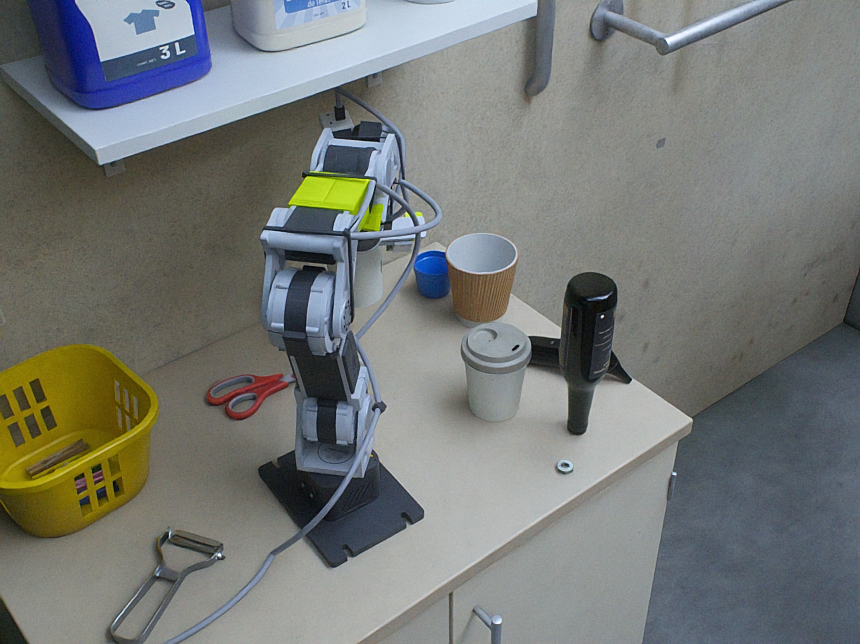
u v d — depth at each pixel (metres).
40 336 1.324
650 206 2.046
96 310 1.355
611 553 1.442
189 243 1.393
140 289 1.381
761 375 2.755
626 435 1.345
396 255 1.657
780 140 2.230
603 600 1.502
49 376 1.307
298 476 1.246
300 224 1.011
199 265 1.421
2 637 1.484
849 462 2.517
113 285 1.352
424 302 1.565
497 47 1.572
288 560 1.196
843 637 2.152
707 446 2.557
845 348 2.836
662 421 1.364
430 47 1.191
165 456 1.325
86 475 1.181
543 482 1.283
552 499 1.262
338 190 1.068
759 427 2.607
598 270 2.045
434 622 1.223
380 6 1.253
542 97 1.691
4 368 1.316
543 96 1.691
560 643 1.480
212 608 1.149
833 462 2.517
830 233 2.604
